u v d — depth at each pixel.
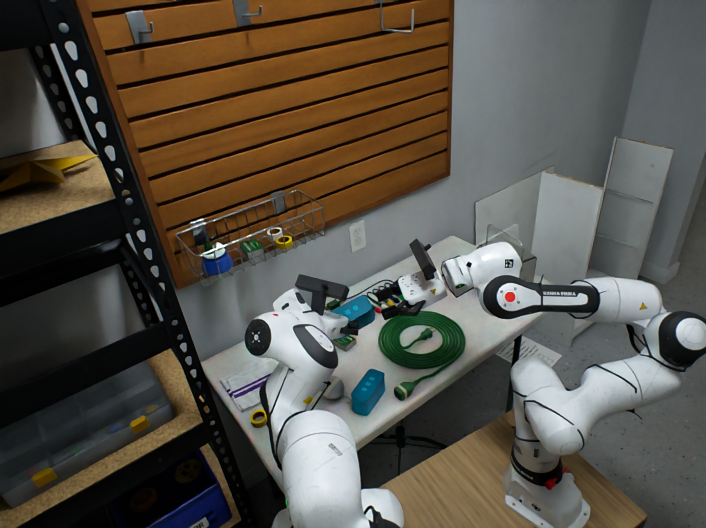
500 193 2.245
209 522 1.341
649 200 2.469
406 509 1.287
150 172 1.244
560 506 1.186
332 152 1.562
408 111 1.688
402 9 1.507
